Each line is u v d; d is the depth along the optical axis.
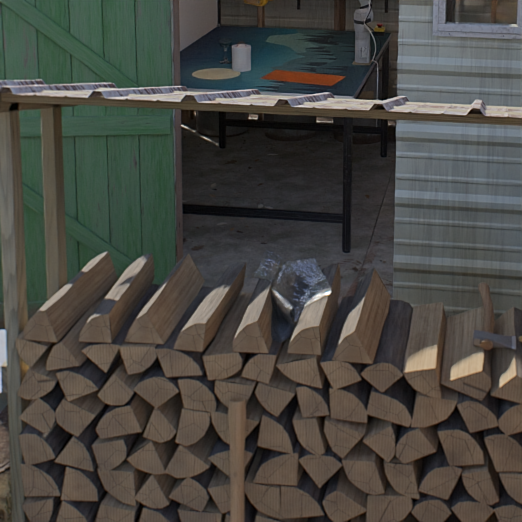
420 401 2.784
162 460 2.918
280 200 6.713
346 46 7.002
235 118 8.027
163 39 4.627
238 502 2.788
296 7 8.364
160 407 2.892
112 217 4.759
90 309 3.061
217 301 2.927
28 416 2.926
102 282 3.154
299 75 6.170
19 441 2.975
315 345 2.803
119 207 4.754
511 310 3.102
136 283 3.077
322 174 7.220
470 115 2.612
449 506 2.839
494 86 4.551
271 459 2.863
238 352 2.819
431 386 2.769
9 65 4.585
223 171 7.248
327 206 6.622
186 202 6.653
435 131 4.604
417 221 4.703
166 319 2.922
